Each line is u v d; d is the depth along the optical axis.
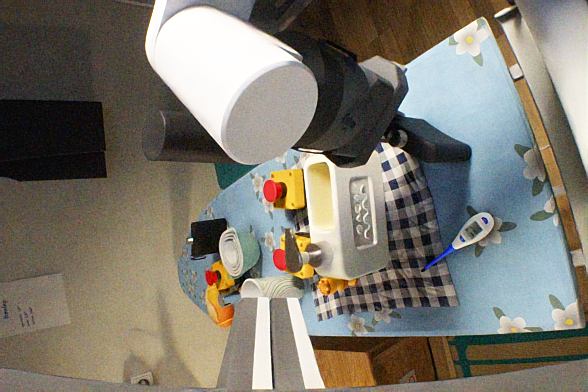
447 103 0.418
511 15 0.361
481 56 0.375
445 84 0.416
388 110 0.329
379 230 0.497
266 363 0.056
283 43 0.215
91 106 1.125
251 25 0.217
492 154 0.383
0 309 0.890
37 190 1.045
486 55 0.370
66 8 1.237
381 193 0.503
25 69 1.093
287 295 0.648
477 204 0.404
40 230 1.024
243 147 0.184
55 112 1.042
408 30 1.366
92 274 1.095
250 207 0.807
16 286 0.936
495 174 0.383
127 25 1.401
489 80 0.373
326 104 0.236
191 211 1.385
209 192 1.458
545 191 0.343
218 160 0.247
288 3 1.743
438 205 0.446
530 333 1.115
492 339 1.230
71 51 1.219
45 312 0.971
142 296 1.181
